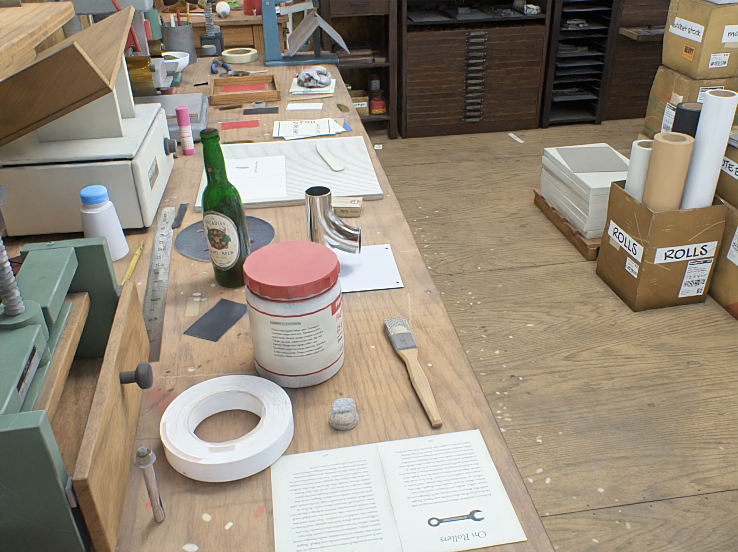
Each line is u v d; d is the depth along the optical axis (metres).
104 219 1.011
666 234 2.341
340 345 0.783
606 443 1.926
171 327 0.883
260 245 1.068
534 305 2.548
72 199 1.077
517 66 4.070
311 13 2.155
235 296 0.945
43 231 1.099
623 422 1.997
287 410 0.703
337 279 0.751
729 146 2.401
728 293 2.459
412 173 3.704
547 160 3.095
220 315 0.903
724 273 2.466
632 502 1.744
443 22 3.878
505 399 2.097
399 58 4.013
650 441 1.929
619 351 2.292
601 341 2.343
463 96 4.114
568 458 1.880
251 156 1.399
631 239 2.442
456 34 3.922
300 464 0.670
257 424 0.722
